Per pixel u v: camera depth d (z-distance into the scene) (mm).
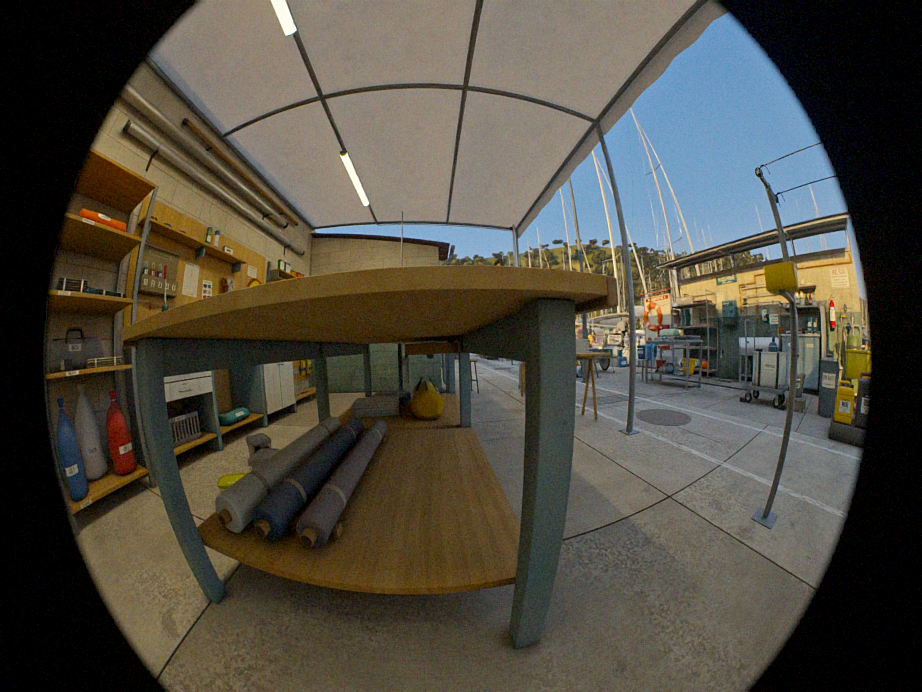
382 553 561
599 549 728
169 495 314
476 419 2655
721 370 3548
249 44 523
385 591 449
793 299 321
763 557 241
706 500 734
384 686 304
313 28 701
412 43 1081
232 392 2147
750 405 1648
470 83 1542
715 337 3701
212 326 379
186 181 1077
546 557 402
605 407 2711
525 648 414
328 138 2054
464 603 594
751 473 699
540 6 665
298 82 1185
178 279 1278
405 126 2067
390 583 462
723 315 3273
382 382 4535
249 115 1283
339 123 1875
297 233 3650
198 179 1190
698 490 833
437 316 598
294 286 297
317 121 1754
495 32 981
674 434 1584
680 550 555
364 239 4372
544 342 379
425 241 4431
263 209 2452
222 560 521
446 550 585
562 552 763
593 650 350
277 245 3073
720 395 2350
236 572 505
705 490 805
